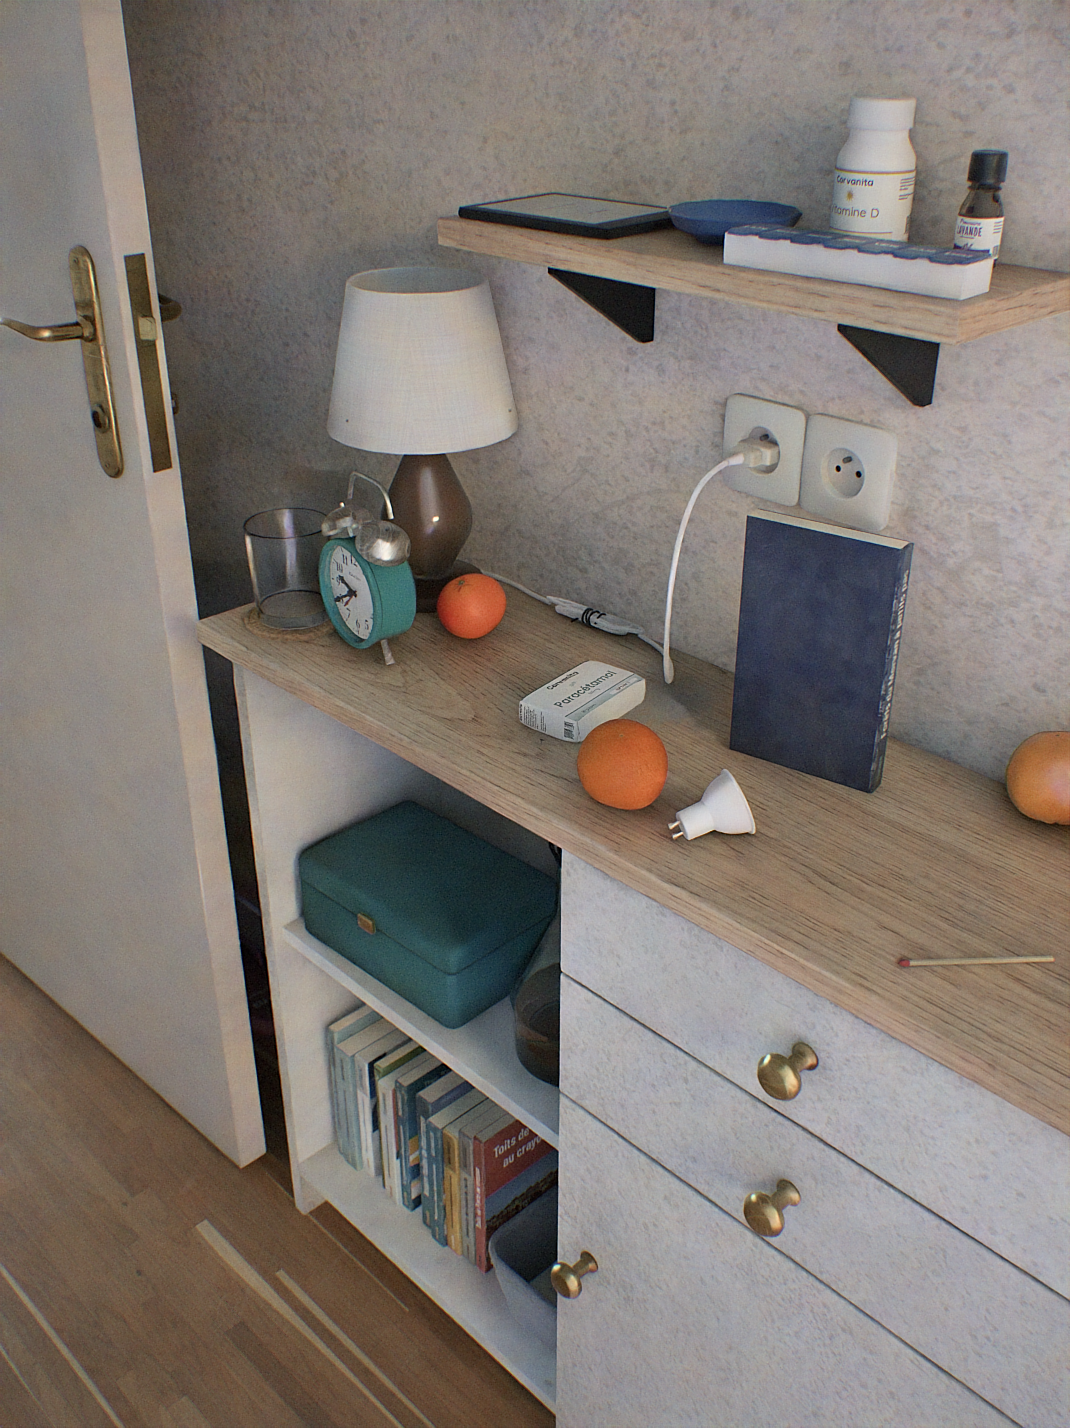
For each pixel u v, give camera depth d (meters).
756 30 1.010
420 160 1.314
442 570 1.348
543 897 1.381
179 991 1.695
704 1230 1.060
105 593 1.463
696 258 0.946
